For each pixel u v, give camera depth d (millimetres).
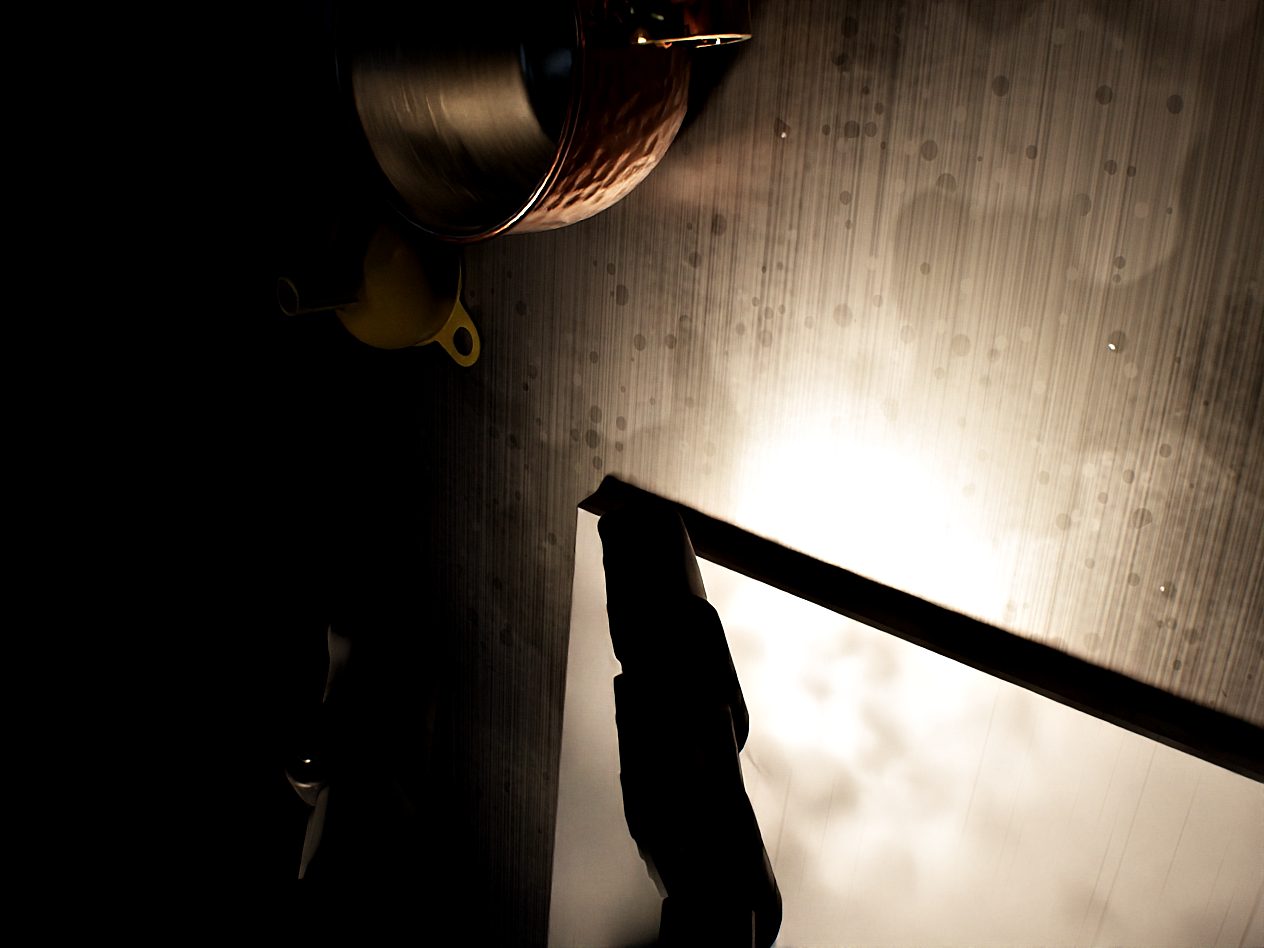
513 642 464
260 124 1717
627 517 162
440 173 355
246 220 1789
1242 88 271
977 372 330
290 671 2022
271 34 1658
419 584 487
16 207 1766
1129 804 320
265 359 1845
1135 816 320
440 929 542
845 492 364
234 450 1953
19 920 2523
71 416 1816
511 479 442
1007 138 308
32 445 1790
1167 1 276
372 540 497
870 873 377
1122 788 320
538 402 425
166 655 2256
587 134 296
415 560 484
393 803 150
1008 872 348
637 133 314
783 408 369
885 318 342
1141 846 321
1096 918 334
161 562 2179
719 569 381
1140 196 292
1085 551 324
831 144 338
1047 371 318
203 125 1794
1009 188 311
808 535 375
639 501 164
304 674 2000
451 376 446
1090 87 292
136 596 2051
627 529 160
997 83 306
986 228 318
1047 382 319
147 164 1901
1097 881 331
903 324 339
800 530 377
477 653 477
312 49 445
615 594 154
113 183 1971
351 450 490
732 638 385
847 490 363
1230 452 294
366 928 141
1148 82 284
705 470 392
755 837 123
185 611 2172
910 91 320
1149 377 302
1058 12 292
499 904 512
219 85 1749
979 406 332
